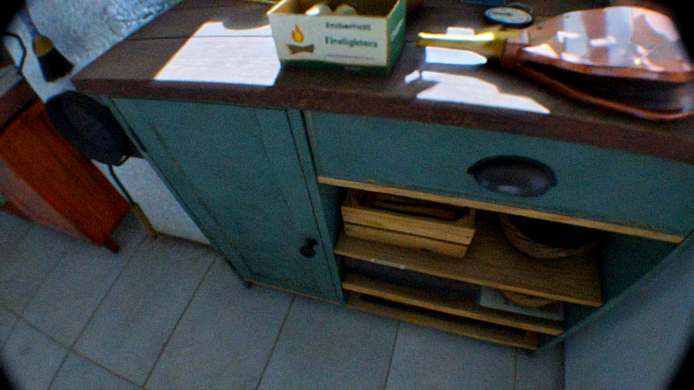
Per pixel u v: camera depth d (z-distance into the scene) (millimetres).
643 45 254
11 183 903
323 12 350
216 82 369
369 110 339
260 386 873
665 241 410
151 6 570
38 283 1143
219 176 585
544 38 304
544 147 337
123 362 937
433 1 468
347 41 321
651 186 327
